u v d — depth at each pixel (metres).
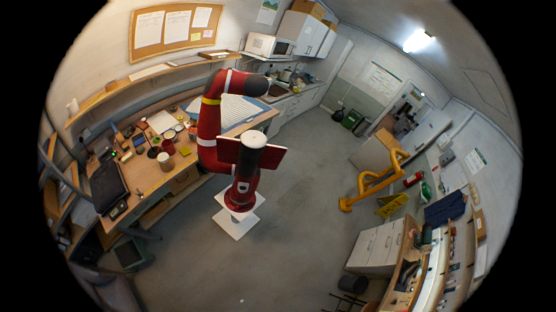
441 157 1.435
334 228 1.754
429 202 1.320
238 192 0.704
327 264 1.403
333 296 1.104
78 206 0.293
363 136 3.598
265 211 1.673
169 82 0.930
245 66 1.531
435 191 1.312
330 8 1.384
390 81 2.359
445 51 0.476
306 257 1.421
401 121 4.570
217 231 1.358
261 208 1.683
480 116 0.627
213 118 0.518
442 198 1.069
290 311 0.913
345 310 0.945
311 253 1.466
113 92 0.419
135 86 0.662
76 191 0.261
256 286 1.072
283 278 1.198
